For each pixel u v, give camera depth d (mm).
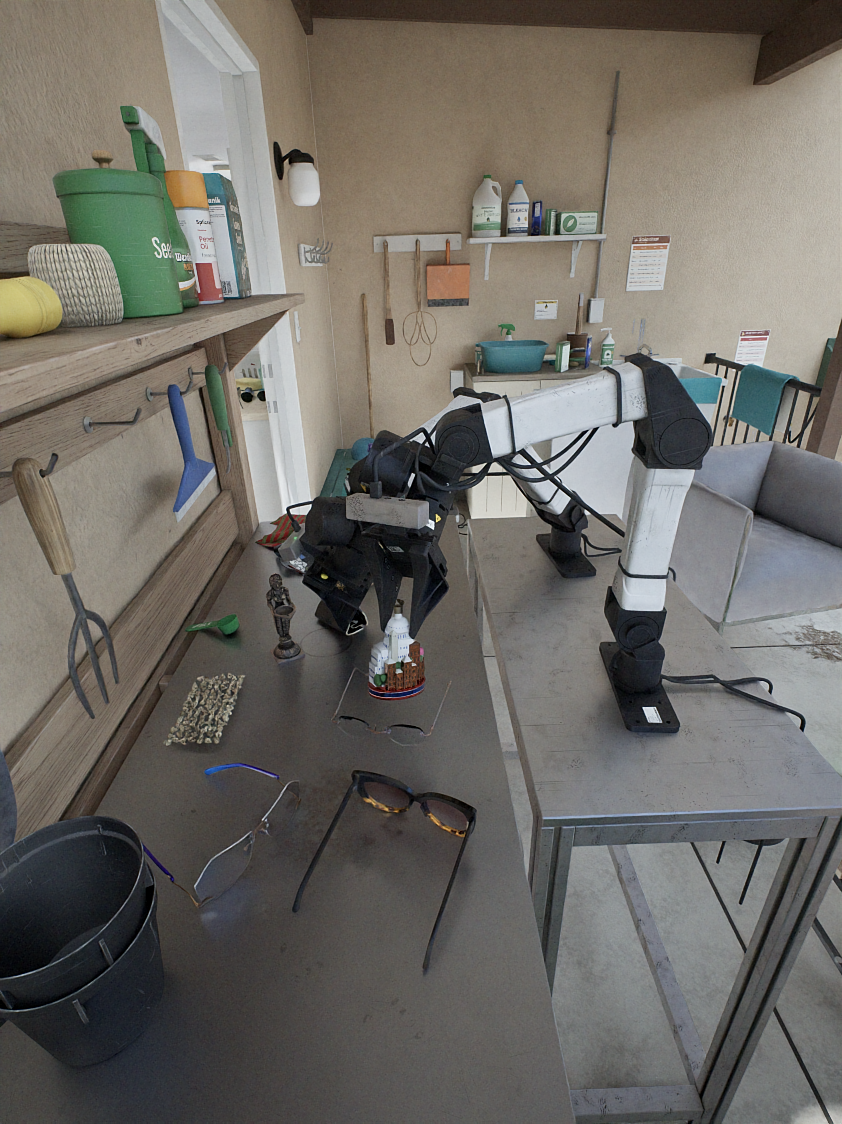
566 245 3390
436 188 3249
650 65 3025
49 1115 448
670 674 897
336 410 3644
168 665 1006
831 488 2214
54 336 494
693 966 1355
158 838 665
